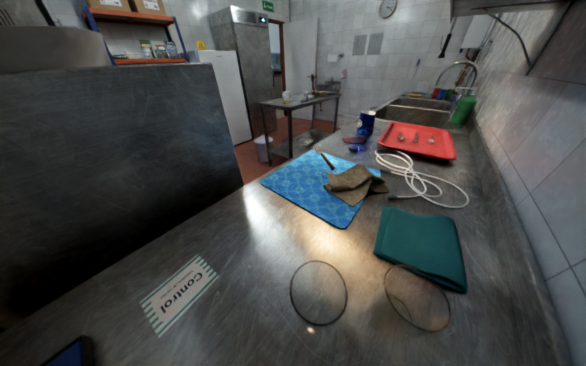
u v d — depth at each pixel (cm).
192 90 40.4
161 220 45.6
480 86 113.0
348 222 39.5
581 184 23.1
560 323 18.5
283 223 40.2
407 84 286.5
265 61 279.6
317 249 34.3
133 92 32.3
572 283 19.1
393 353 21.3
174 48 208.2
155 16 177.7
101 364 20.3
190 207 51.2
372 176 47.3
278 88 616.9
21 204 25.7
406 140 81.3
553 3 44.0
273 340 22.7
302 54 358.1
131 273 30.4
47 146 26.1
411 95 201.7
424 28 241.0
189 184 48.4
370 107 343.5
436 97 187.2
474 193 47.7
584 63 30.7
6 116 22.0
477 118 89.8
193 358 21.1
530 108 44.1
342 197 46.4
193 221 41.1
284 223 40.2
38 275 29.8
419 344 21.9
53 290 32.2
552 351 16.7
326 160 62.5
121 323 24.1
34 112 23.9
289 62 385.3
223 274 30.4
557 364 15.7
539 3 45.1
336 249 34.2
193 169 47.7
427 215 41.2
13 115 22.4
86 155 30.1
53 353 20.8
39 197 27.1
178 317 24.9
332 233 37.5
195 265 31.7
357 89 343.0
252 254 33.6
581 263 19.1
